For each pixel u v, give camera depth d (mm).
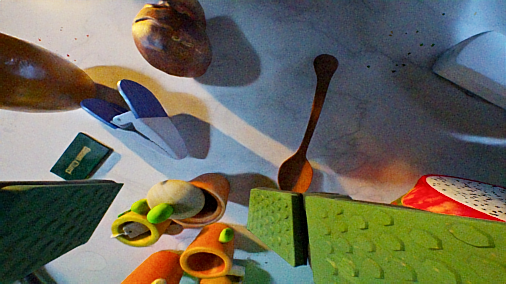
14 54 88
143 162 158
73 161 159
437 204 100
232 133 144
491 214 83
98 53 136
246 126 142
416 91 126
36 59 95
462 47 102
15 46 89
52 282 209
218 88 136
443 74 113
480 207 89
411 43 118
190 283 192
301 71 128
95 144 153
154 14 84
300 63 127
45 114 153
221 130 145
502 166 135
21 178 173
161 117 133
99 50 136
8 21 135
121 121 109
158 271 151
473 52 101
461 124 129
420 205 107
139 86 119
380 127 134
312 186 151
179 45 91
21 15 133
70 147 155
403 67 123
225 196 120
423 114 129
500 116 126
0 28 137
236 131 144
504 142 130
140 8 126
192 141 149
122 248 187
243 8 121
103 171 164
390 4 114
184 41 91
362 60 123
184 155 142
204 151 151
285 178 143
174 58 95
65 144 159
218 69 132
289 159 138
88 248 190
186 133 148
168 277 151
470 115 127
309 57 125
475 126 129
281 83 131
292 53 126
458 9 112
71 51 137
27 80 92
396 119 132
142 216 129
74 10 130
